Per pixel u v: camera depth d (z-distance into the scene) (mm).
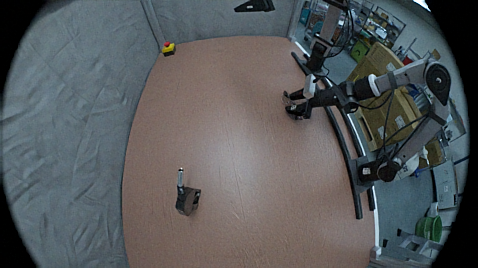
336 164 375
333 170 367
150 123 457
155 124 454
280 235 298
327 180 355
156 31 567
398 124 771
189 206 267
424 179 853
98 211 226
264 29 696
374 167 257
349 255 232
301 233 295
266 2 184
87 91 229
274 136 423
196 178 373
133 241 278
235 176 374
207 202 344
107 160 311
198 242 295
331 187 344
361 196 317
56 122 130
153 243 283
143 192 351
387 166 198
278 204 337
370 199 298
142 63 527
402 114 697
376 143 1126
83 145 219
